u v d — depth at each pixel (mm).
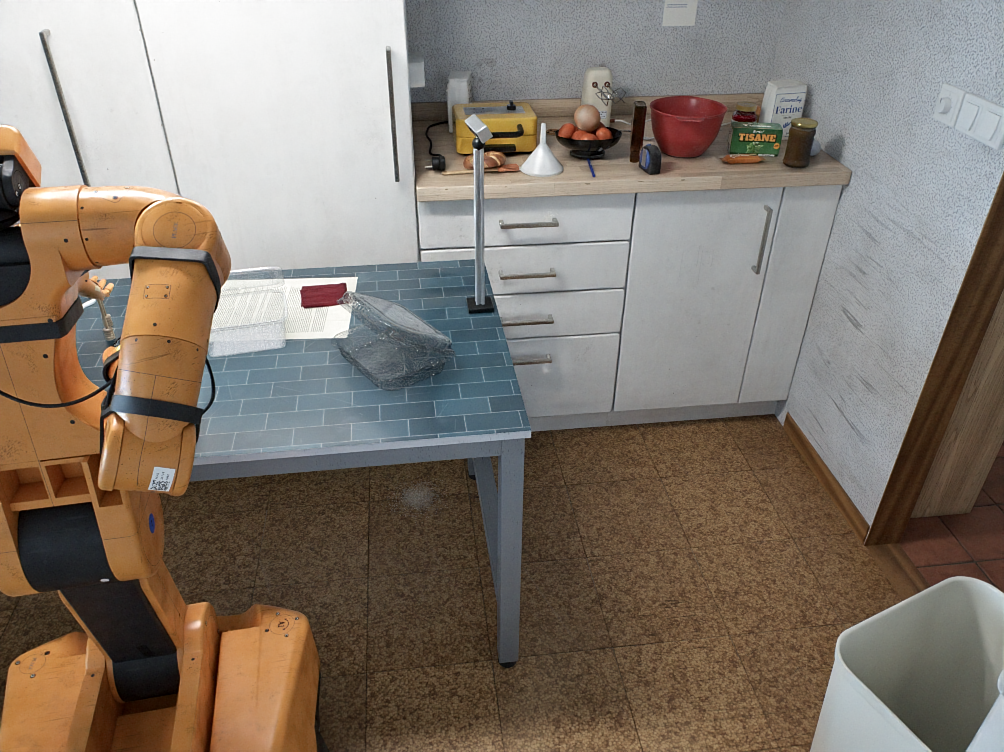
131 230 944
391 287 1969
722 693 1853
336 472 2492
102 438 916
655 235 2248
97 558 1102
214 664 1488
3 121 1867
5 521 1056
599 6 2434
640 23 2477
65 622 2009
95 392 967
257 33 1830
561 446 2607
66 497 1080
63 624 2004
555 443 2619
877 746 1323
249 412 1535
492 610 2049
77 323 1813
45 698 1409
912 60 1902
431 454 1505
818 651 1951
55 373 1005
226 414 1529
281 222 2090
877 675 1548
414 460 1508
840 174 2181
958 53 1746
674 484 2456
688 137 2182
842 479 2344
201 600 2070
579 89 2567
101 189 954
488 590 2103
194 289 915
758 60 2587
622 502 2387
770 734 1768
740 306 2420
